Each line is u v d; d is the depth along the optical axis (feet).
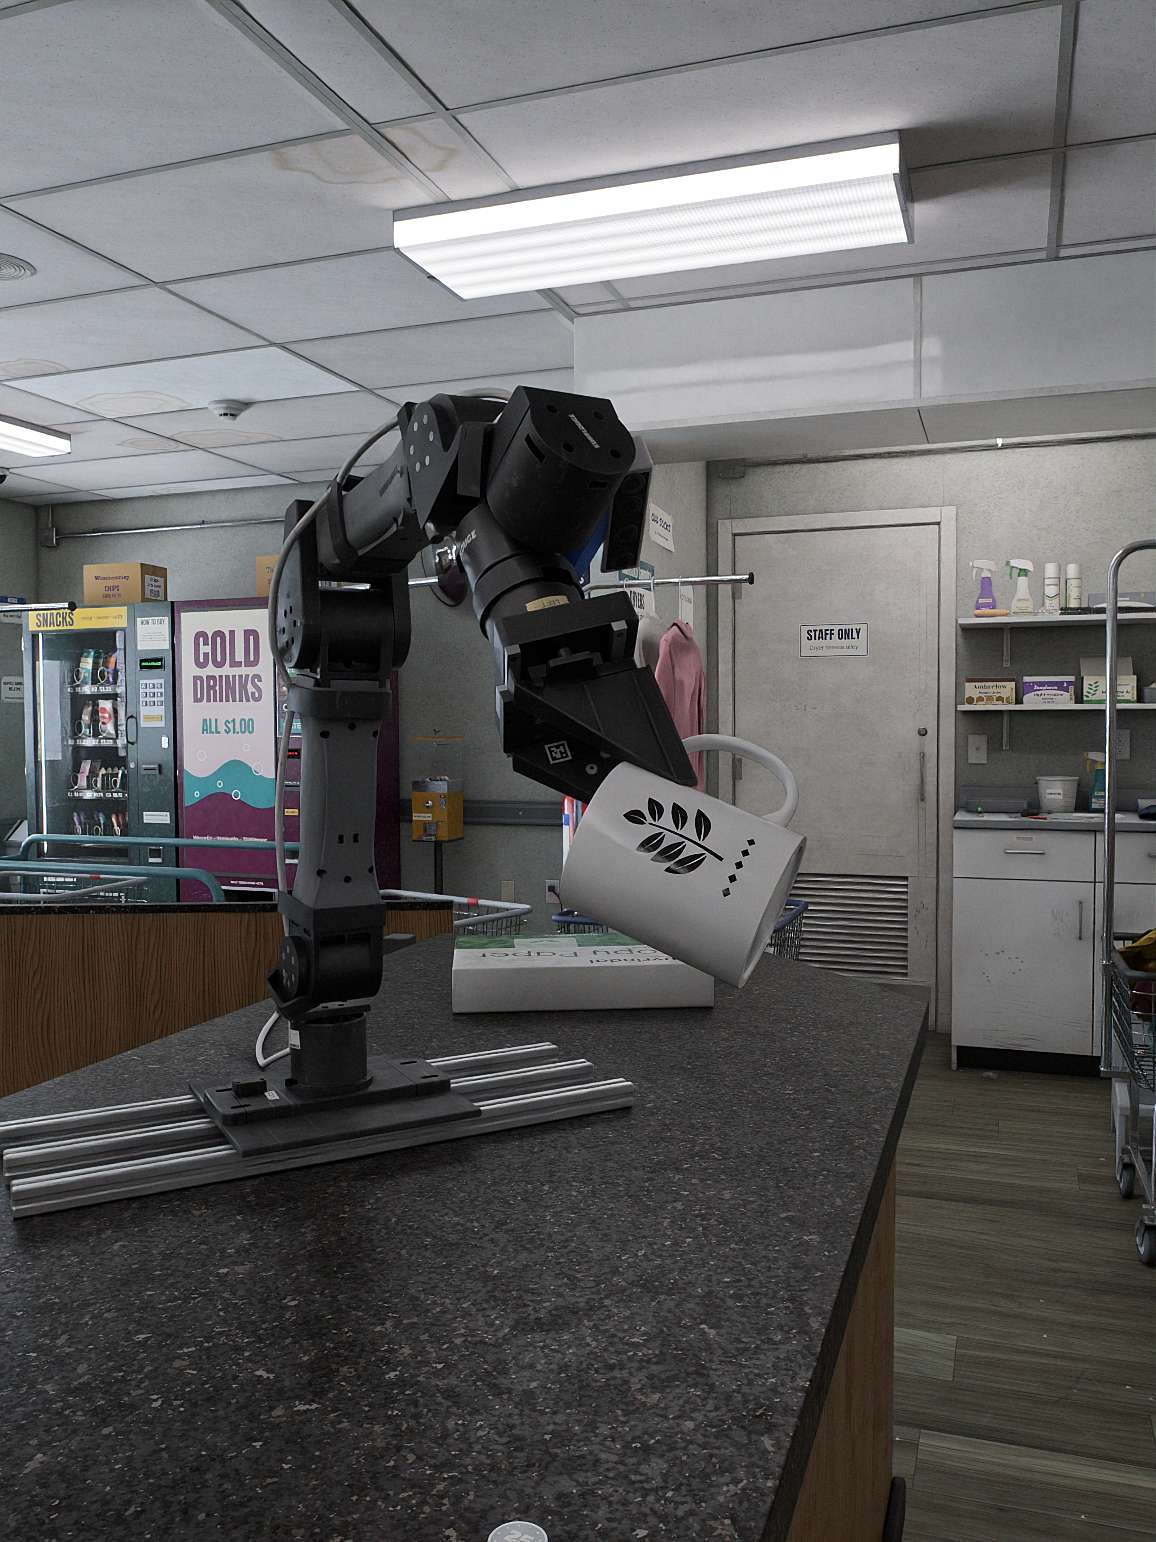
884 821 16.086
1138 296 10.812
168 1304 2.263
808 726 16.368
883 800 16.080
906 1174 10.965
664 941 1.891
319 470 20.135
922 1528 6.127
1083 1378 7.519
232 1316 2.217
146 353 13.680
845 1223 2.616
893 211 9.195
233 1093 3.169
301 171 9.175
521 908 12.003
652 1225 2.614
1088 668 14.805
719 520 16.608
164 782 19.085
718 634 16.680
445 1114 3.095
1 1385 1.981
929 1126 12.256
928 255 10.925
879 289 11.554
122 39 7.347
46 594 23.193
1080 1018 13.676
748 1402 1.927
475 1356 2.074
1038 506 15.286
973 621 14.731
